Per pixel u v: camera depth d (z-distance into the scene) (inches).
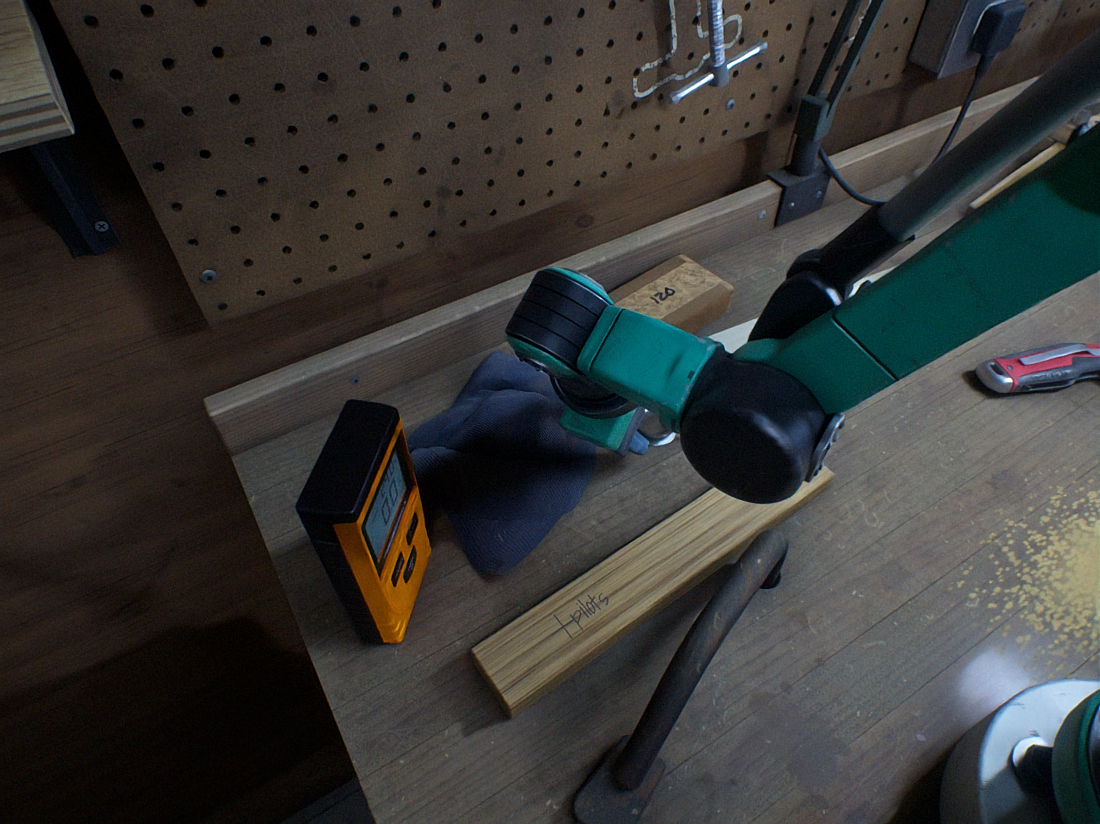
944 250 8.32
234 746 35.67
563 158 21.50
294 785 42.34
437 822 14.19
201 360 20.51
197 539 25.04
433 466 18.45
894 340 9.45
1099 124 6.94
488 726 15.38
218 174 16.49
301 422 20.86
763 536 15.82
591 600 16.46
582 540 18.37
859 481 19.49
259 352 21.38
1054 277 7.79
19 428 18.94
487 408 18.88
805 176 26.13
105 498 21.85
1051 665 16.12
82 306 17.75
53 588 23.05
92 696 27.49
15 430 18.91
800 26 23.14
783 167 26.56
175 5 13.99
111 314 18.26
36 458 19.76
